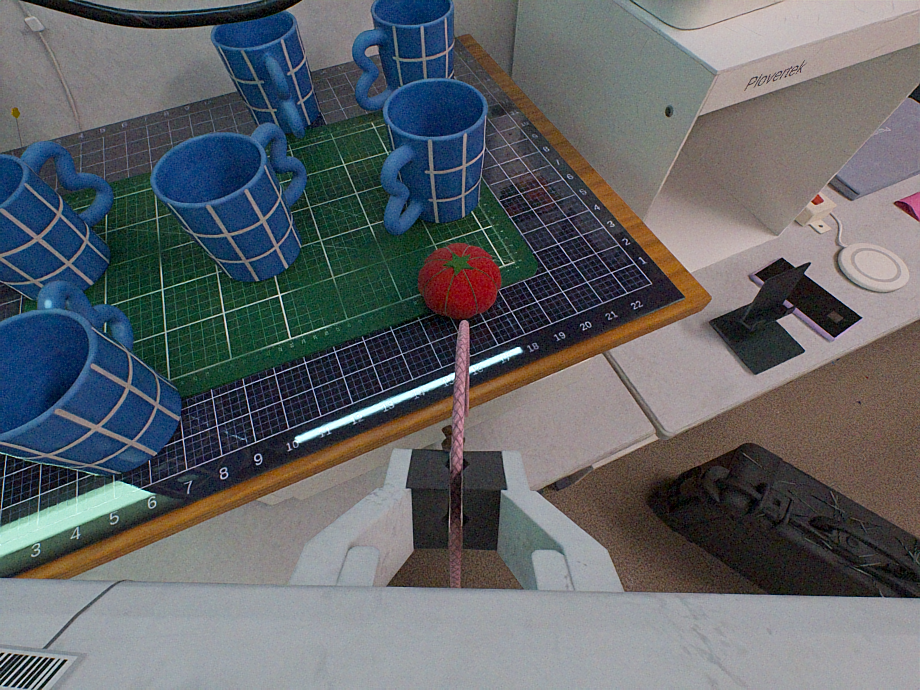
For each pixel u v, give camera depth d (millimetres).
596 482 1227
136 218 423
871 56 407
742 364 596
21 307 376
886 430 1271
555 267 377
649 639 50
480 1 575
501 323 350
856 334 613
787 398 1331
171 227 415
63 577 285
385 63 450
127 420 265
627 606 55
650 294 359
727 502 851
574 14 466
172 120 506
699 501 950
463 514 97
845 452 1244
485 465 97
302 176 402
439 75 455
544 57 544
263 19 449
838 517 819
